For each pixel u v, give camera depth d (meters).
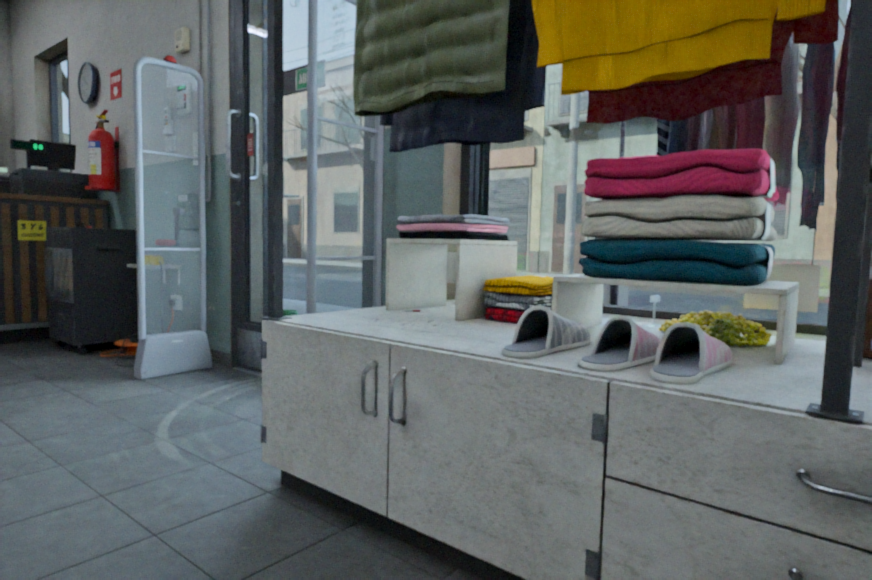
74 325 3.138
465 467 1.079
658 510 0.851
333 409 1.317
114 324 3.299
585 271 1.258
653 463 0.852
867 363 1.071
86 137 4.067
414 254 1.787
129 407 2.242
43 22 4.503
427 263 1.831
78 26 4.060
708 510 0.806
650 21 1.046
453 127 1.496
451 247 2.095
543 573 0.982
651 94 1.164
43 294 3.578
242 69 2.797
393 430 1.196
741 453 0.775
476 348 1.131
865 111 0.684
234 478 1.601
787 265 1.326
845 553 0.706
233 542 1.263
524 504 1.000
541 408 0.969
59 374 2.746
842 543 0.714
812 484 0.694
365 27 1.504
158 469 1.650
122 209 3.743
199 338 2.891
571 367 0.974
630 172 1.193
